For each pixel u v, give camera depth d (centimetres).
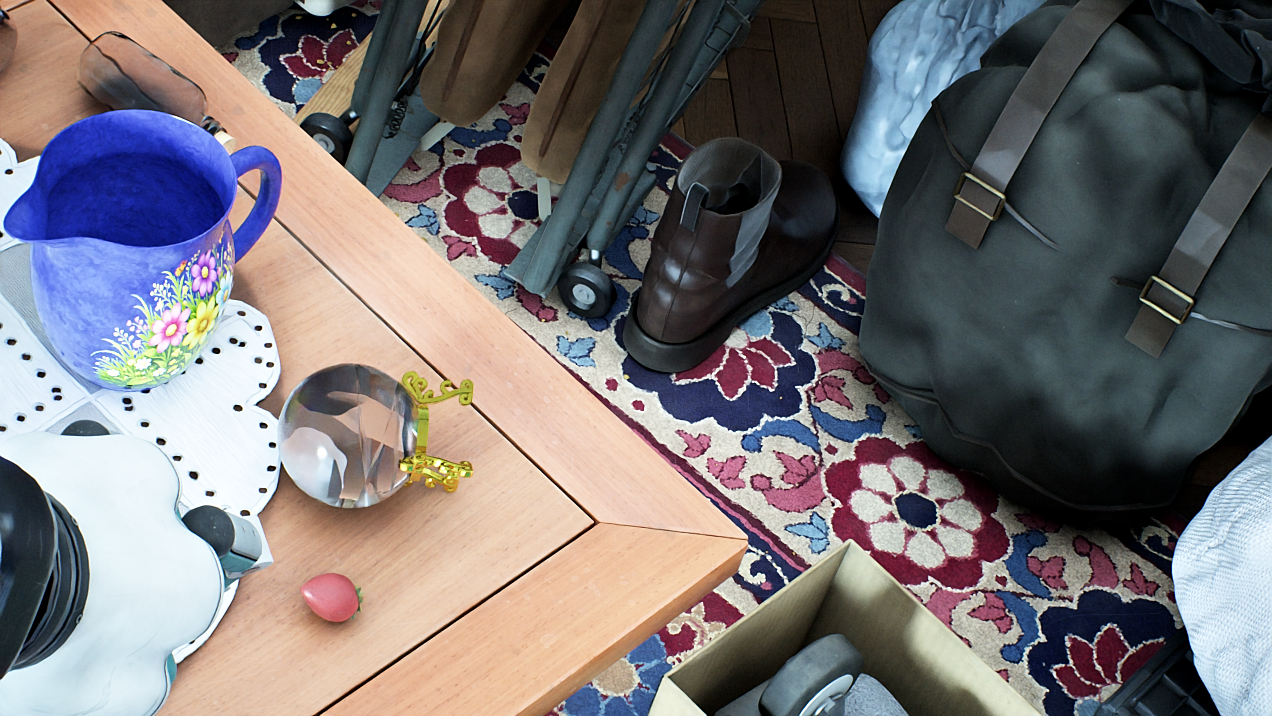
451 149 196.4
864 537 177.1
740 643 147.6
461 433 110.1
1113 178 157.5
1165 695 147.2
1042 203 160.4
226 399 107.9
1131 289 162.3
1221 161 159.0
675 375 184.4
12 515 59.7
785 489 178.7
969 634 172.8
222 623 99.7
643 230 195.0
